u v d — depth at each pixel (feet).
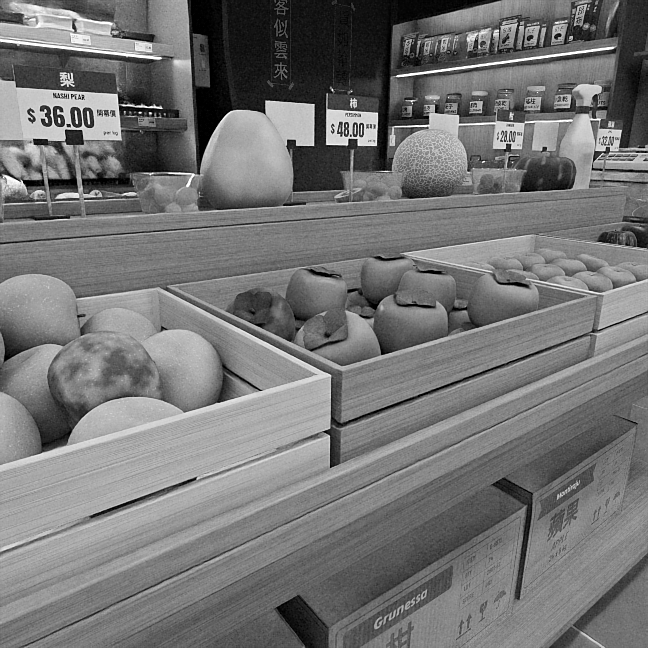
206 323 1.808
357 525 1.625
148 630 1.248
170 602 1.124
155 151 9.973
